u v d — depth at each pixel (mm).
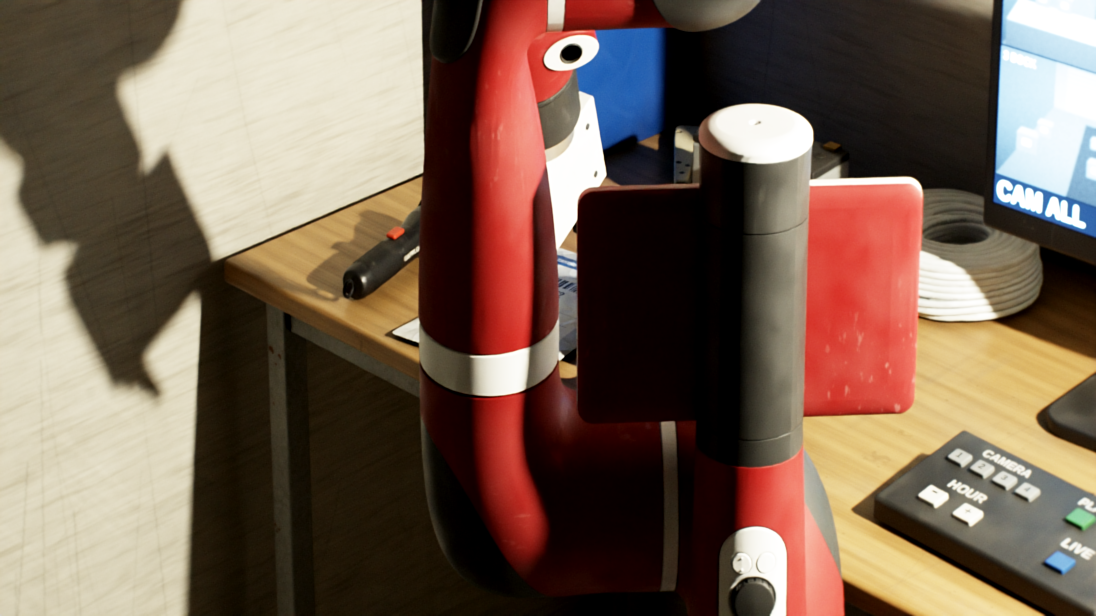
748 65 3533
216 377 3372
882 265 2390
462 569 2496
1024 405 3008
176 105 3240
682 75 3564
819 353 2411
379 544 3613
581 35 2702
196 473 3385
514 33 2288
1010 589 2714
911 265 2393
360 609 3617
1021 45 2961
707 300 2356
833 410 2431
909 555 2775
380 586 3631
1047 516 2759
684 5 2282
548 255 2396
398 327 3159
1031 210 3003
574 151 2842
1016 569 2707
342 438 3529
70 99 3141
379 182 3472
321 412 3496
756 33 3512
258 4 3285
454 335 2399
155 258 3271
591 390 2417
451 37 2301
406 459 3610
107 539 3318
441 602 3711
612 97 3490
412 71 3466
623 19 2298
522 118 2335
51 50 3110
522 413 2428
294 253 3305
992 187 3028
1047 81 2952
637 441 2461
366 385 3535
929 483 2820
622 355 2406
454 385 2417
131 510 3332
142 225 3247
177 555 3395
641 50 3505
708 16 2294
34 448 3218
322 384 3486
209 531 3419
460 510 2461
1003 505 2780
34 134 3120
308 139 3382
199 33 3239
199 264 3316
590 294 2390
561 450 2453
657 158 3502
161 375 3316
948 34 3312
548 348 2425
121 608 3356
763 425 2370
